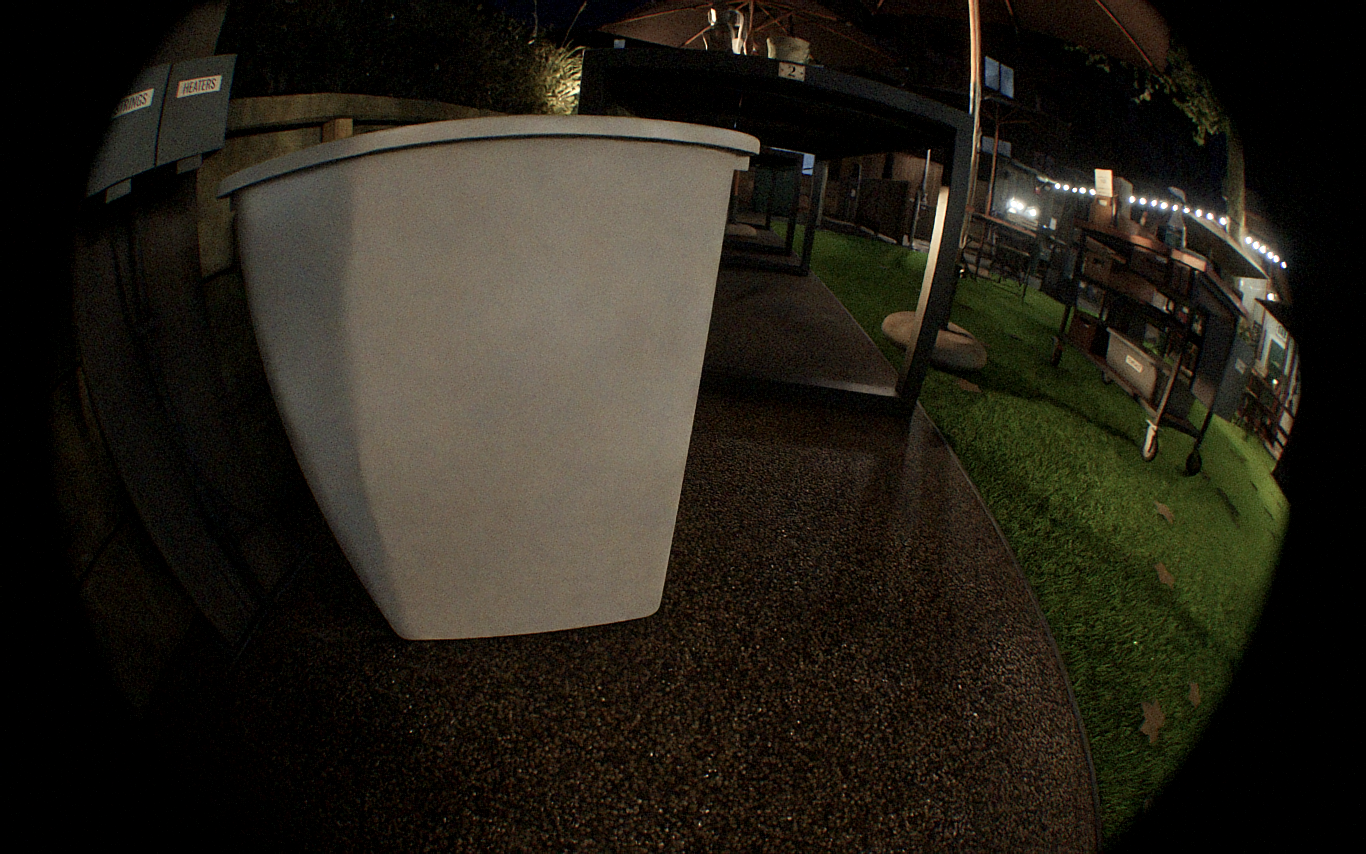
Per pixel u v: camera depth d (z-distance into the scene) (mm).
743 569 584
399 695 346
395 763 272
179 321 237
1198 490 717
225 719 197
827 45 2949
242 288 405
